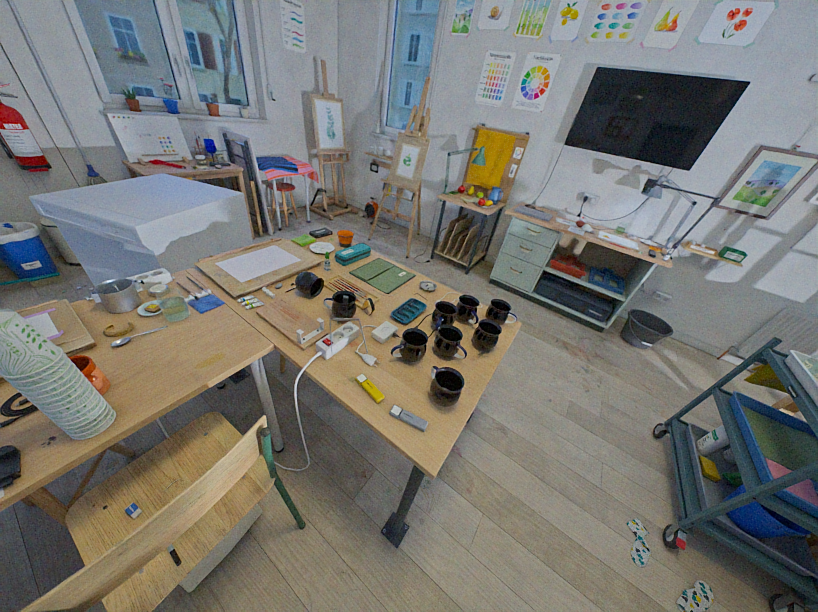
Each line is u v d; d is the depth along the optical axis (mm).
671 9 1872
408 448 708
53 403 539
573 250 2826
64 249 2112
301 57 3130
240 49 2766
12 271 1941
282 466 1269
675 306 2547
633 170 2330
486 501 1283
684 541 1175
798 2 1598
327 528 1118
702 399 1471
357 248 1470
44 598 381
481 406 1704
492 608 1001
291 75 3129
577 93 2332
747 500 997
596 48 2158
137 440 1269
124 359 790
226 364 829
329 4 3119
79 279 2080
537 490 1355
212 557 926
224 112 2886
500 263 2796
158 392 728
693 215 2232
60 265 2177
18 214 2019
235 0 2550
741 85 1779
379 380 866
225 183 2982
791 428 1263
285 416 1468
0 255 1846
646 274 2138
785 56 1697
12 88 1777
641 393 1995
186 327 922
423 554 1097
